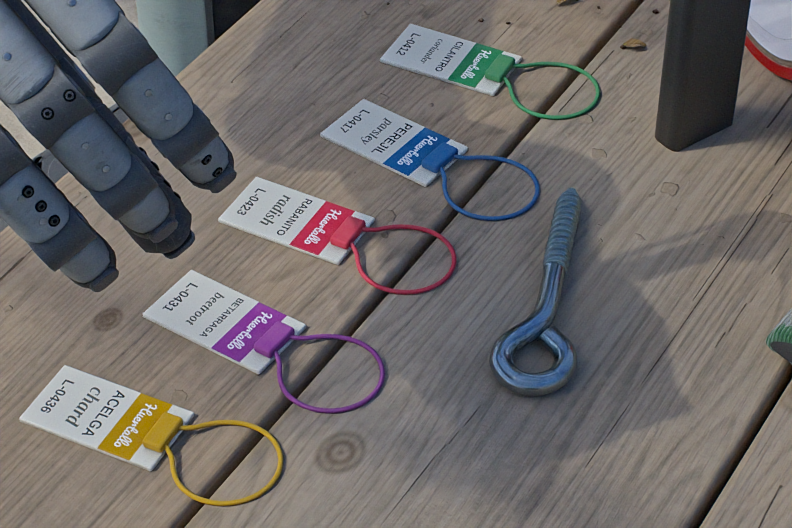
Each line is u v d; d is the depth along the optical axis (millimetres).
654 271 754
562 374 702
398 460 682
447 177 795
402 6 884
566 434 691
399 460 682
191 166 571
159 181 600
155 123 553
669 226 773
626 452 685
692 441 689
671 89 789
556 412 699
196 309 735
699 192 788
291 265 756
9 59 532
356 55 856
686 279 750
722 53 786
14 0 597
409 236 768
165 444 681
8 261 758
